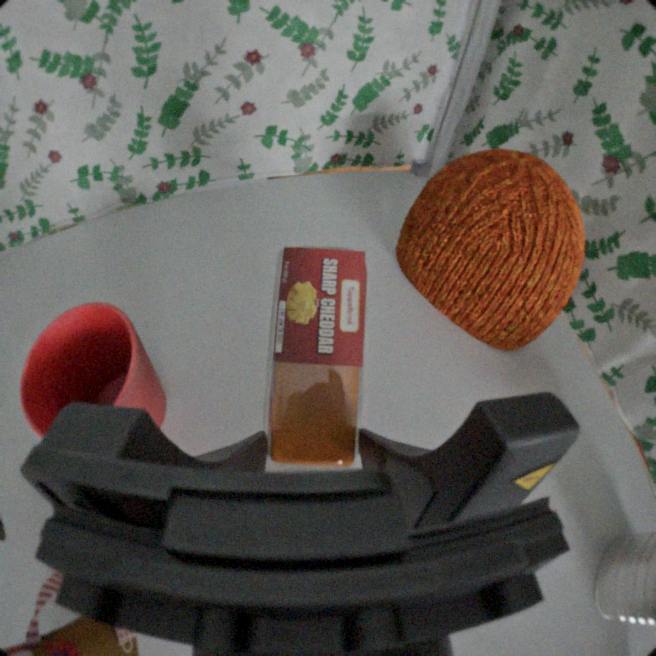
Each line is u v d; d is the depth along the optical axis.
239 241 0.370
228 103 0.338
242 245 0.366
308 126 0.405
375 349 0.304
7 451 0.189
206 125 0.356
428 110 0.442
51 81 0.196
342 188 0.461
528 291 0.246
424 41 0.320
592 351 0.328
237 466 0.094
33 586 0.129
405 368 0.296
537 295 0.242
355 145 0.469
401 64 0.350
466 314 0.312
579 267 0.219
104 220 0.379
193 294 0.318
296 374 0.151
